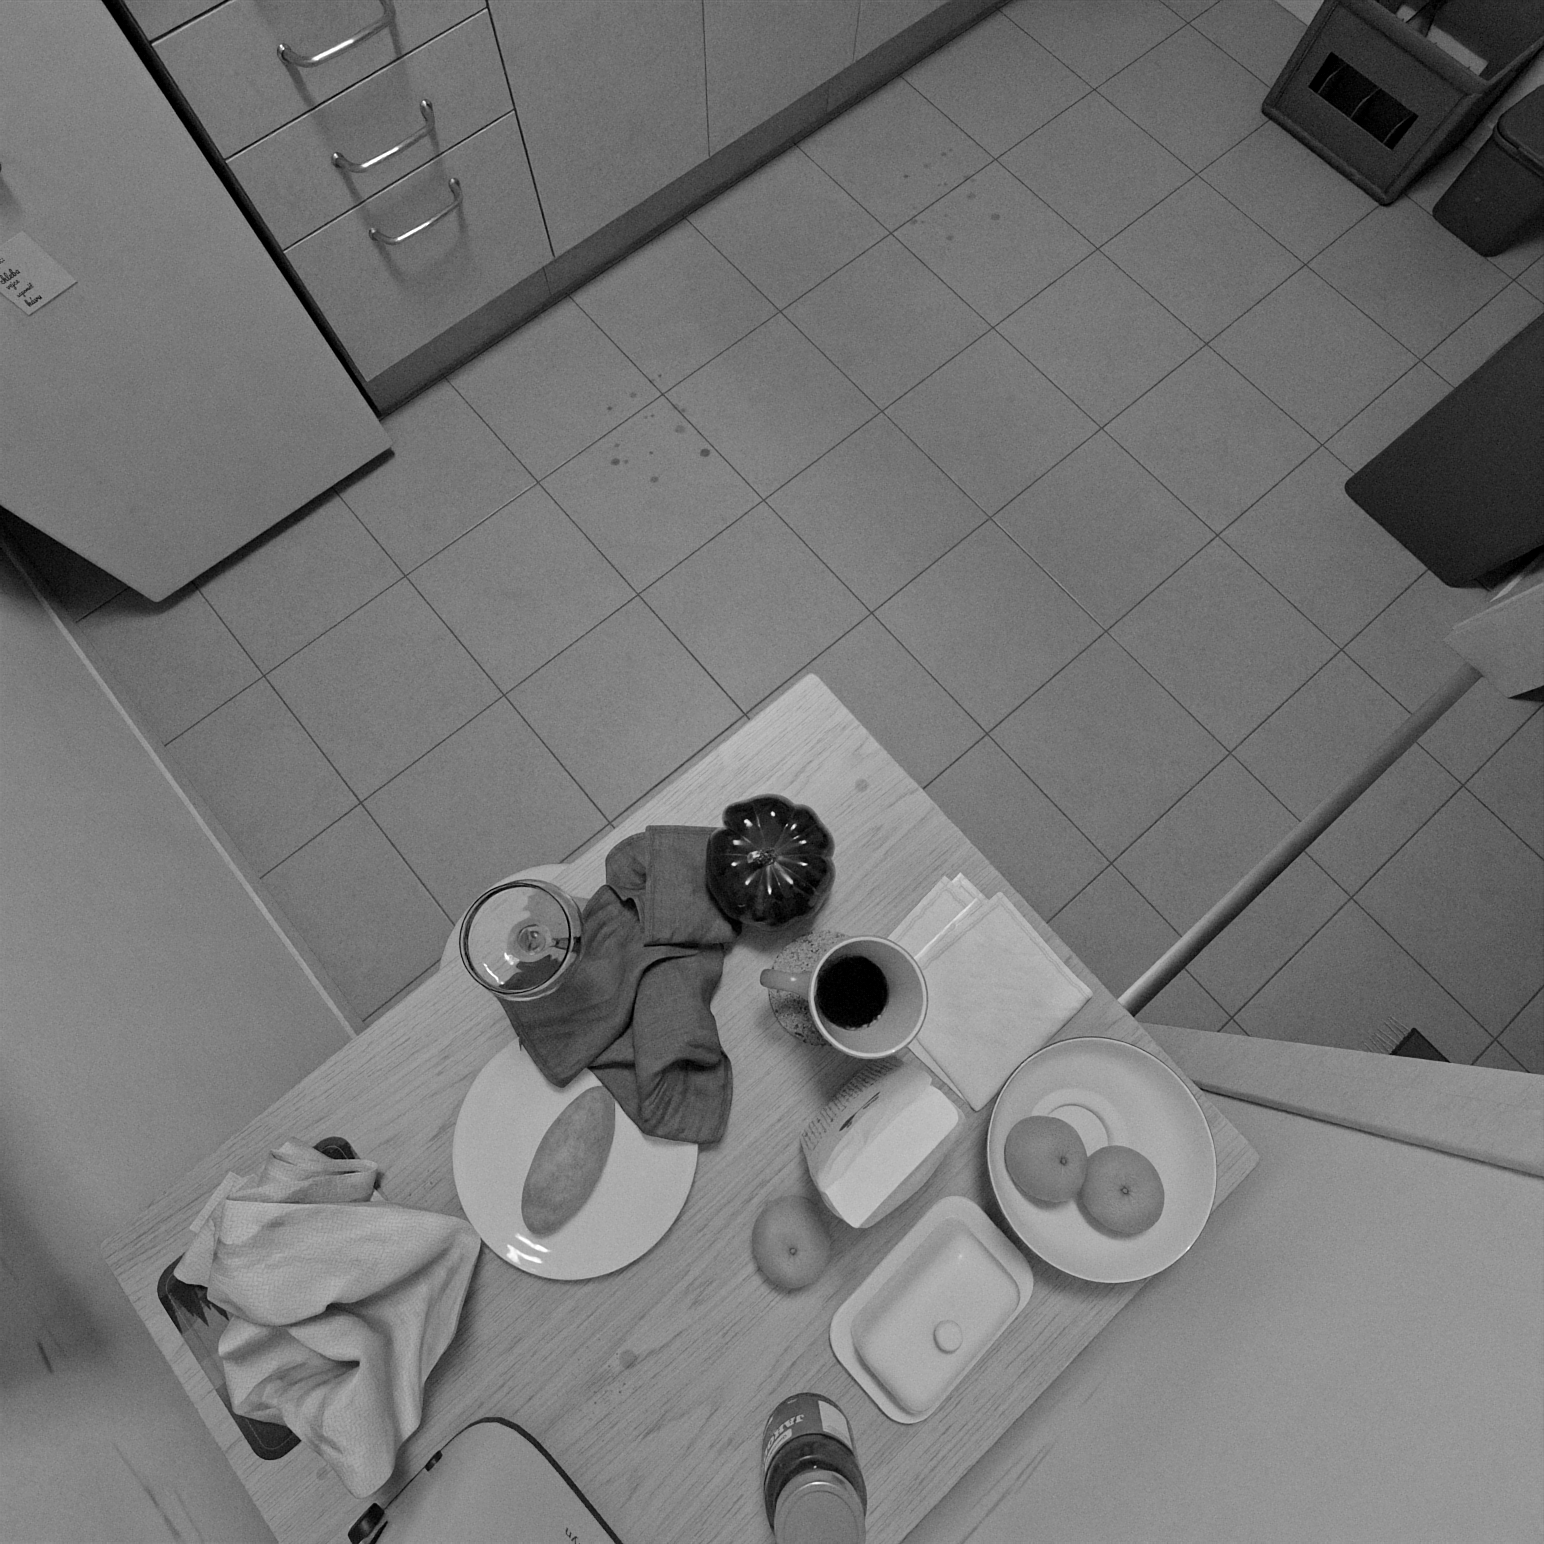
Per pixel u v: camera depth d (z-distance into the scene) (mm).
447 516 1631
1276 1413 495
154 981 1010
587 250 1715
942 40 1936
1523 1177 507
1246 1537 446
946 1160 674
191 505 1418
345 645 1564
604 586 1600
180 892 1213
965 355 1737
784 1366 637
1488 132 1842
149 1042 923
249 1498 646
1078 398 1716
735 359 1727
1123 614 1602
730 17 1449
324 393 1423
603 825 1489
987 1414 631
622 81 1406
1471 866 1494
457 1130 655
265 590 1588
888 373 1724
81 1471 559
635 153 1534
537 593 1595
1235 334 1759
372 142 1214
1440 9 1761
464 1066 686
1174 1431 536
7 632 1327
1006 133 1880
